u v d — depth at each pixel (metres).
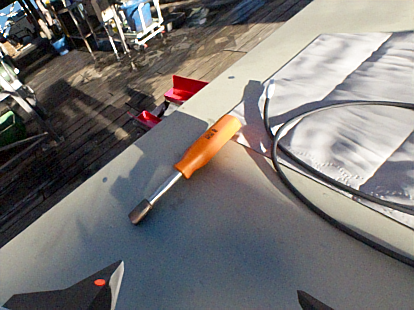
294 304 0.125
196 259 0.163
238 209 0.176
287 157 0.187
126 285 0.171
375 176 0.151
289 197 0.166
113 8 2.566
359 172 0.157
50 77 3.867
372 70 0.213
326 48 0.266
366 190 0.148
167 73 1.995
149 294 0.160
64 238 0.231
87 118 2.042
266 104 0.235
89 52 3.952
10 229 1.378
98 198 0.252
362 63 0.226
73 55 4.370
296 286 0.130
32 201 1.489
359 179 0.154
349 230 0.134
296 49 0.291
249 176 0.192
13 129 2.204
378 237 0.130
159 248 0.181
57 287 0.195
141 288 0.165
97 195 0.256
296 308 0.123
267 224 0.159
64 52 4.838
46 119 2.101
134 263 0.181
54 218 0.259
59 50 4.801
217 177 0.205
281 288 0.132
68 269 0.203
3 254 0.253
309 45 0.284
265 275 0.139
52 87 3.339
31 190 1.589
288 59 0.283
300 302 0.083
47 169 1.701
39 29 10.038
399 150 0.156
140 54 2.685
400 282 0.114
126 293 0.167
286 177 0.174
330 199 0.154
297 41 0.303
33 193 1.551
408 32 0.227
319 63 0.252
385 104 0.181
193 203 0.196
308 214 0.153
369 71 0.214
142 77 2.170
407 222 0.128
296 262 0.138
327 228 0.143
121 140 1.566
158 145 0.272
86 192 0.268
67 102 2.582
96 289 0.085
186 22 2.803
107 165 0.288
